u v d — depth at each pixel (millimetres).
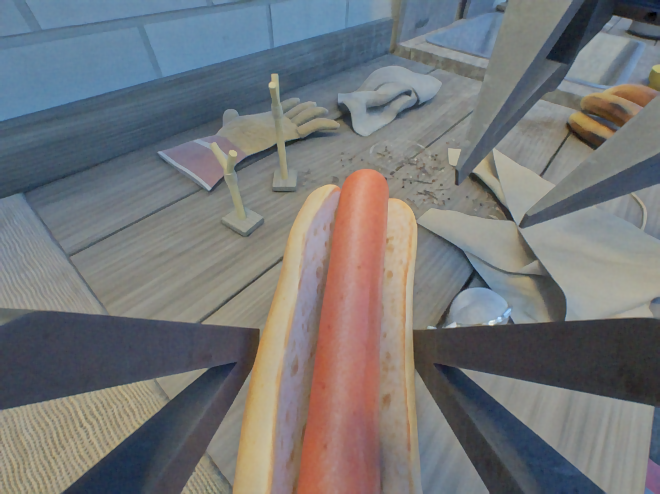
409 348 88
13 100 327
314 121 422
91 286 261
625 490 182
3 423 188
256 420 69
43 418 191
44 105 348
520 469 53
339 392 71
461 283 279
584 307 232
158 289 262
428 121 495
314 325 98
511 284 276
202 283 268
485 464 59
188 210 330
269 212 333
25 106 337
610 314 241
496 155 390
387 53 719
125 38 372
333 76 607
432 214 333
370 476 63
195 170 355
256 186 363
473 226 318
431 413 205
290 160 402
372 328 82
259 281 271
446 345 75
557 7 80
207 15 429
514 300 261
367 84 513
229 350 76
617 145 72
